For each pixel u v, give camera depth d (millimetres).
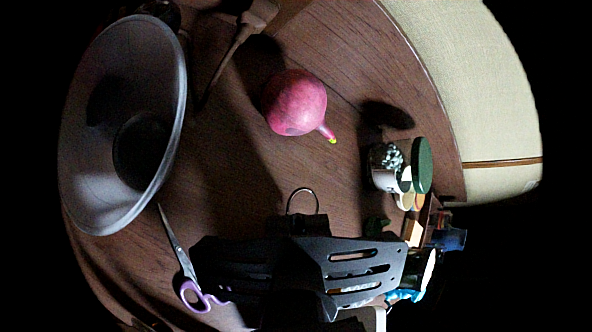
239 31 138
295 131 187
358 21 155
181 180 163
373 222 311
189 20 156
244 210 201
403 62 187
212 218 179
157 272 133
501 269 1785
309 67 254
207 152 180
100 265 78
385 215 376
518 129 158
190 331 134
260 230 211
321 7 150
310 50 220
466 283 3032
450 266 2093
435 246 465
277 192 227
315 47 212
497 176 382
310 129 193
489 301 1269
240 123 203
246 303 111
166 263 142
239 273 124
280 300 74
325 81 276
